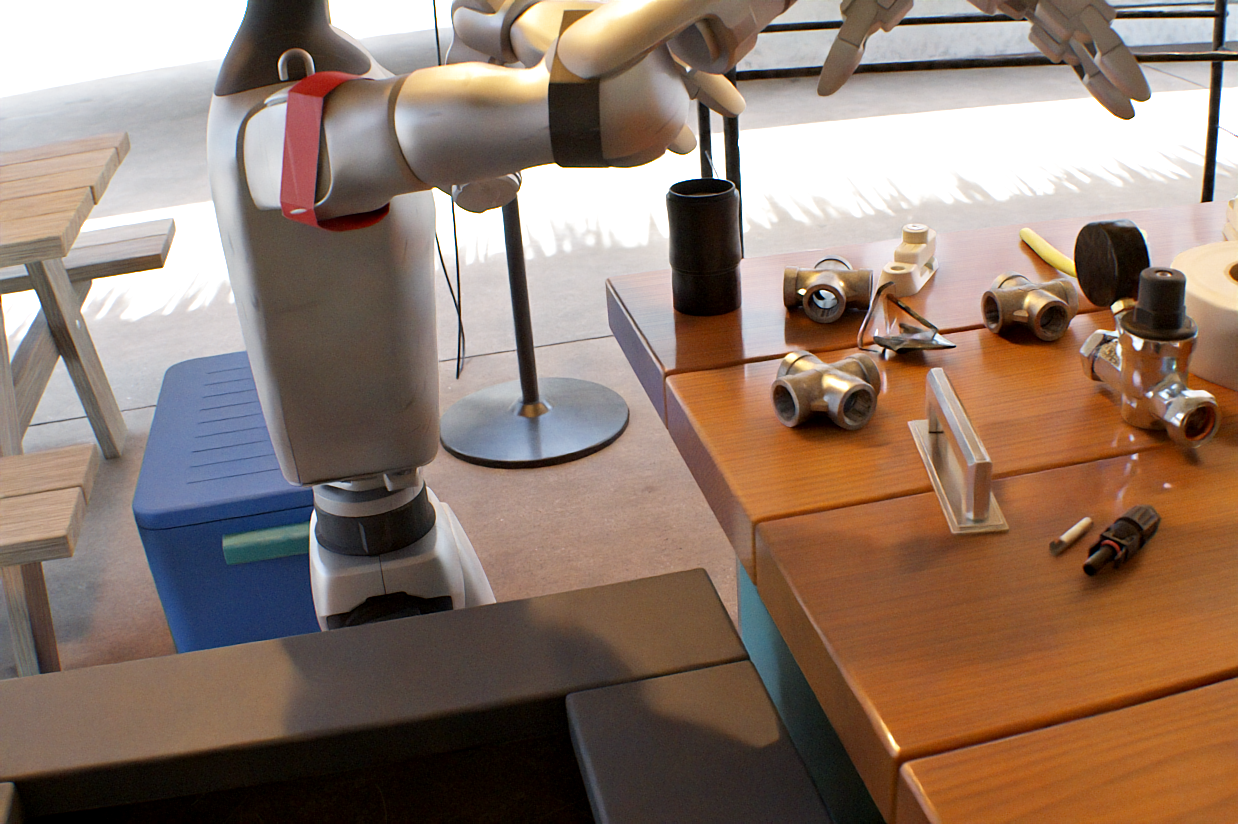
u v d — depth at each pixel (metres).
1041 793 0.497
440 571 0.995
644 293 1.011
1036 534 0.666
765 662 0.848
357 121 0.717
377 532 0.985
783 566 0.659
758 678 0.707
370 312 0.860
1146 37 6.442
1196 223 1.090
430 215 0.884
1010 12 0.736
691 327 0.944
